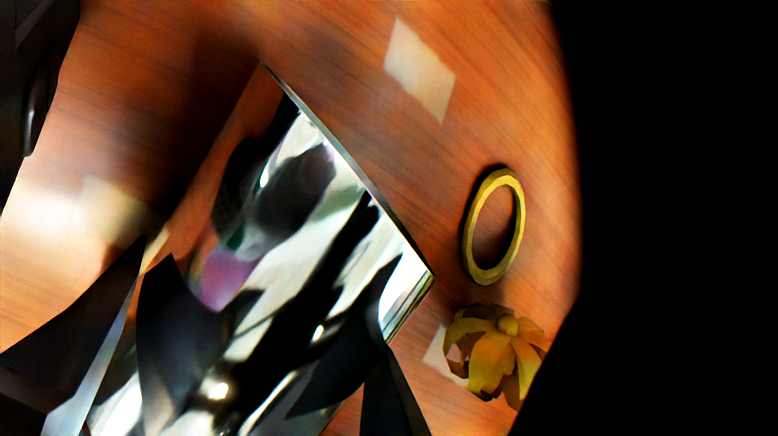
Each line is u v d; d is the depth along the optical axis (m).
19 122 0.070
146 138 0.172
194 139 0.168
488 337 0.129
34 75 0.077
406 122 0.145
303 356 0.108
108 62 0.165
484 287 0.155
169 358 0.129
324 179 0.101
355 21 0.139
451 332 0.147
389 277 0.096
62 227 0.190
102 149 0.176
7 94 0.060
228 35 0.153
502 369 0.120
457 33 0.127
